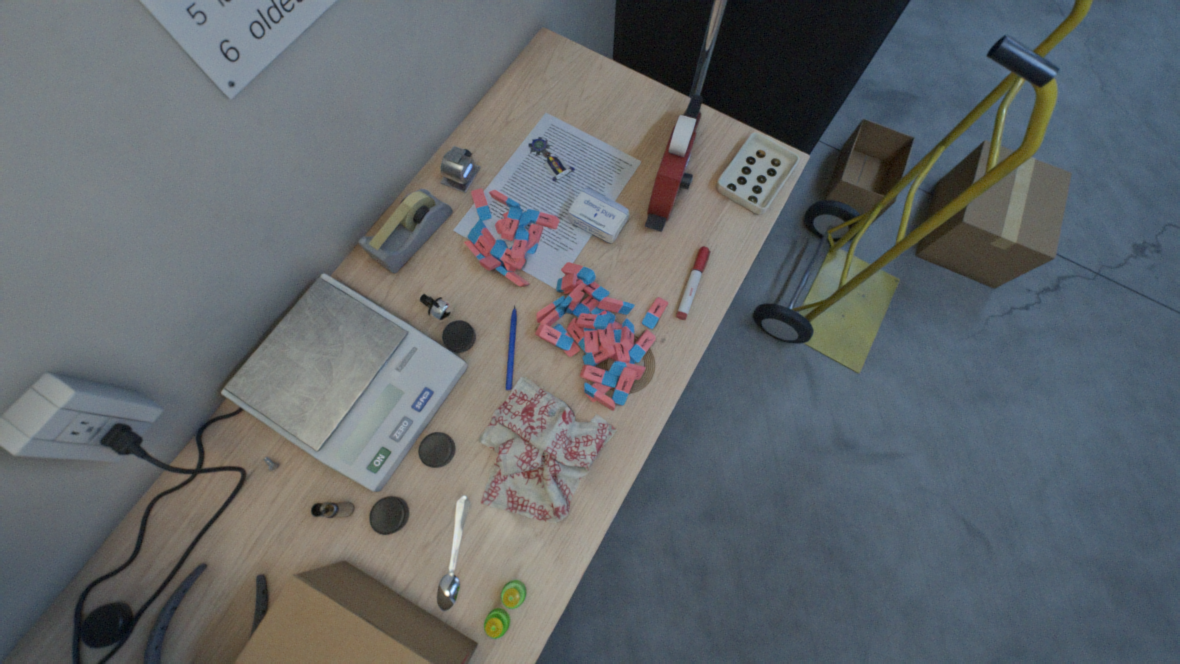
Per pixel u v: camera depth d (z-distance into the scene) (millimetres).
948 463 1663
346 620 576
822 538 1577
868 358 1774
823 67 1030
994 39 2282
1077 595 1544
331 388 726
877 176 2019
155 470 734
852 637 1491
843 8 914
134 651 674
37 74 414
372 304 780
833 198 1918
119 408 584
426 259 872
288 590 584
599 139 964
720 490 1616
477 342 826
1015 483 1648
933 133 2101
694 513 1591
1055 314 1848
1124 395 1755
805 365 1759
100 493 671
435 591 707
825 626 1498
